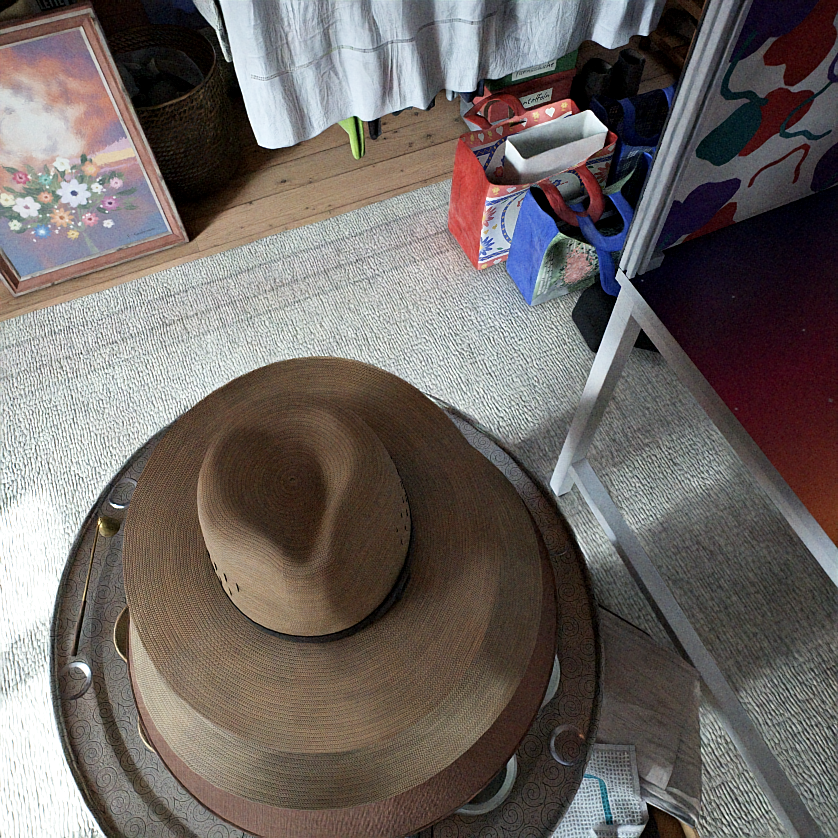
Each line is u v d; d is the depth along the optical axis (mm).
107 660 1127
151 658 592
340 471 535
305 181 2431
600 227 1997
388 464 552
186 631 593
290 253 2256
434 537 623
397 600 594
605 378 1308
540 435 1911
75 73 1823
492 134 2115
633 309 1123
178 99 2066
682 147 871
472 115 2173
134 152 2026
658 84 2672
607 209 2211
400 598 591
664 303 1061
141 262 2253
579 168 1970
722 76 796
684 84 818
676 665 1182
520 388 1987
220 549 522
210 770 623
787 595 1683
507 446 1295
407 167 2460
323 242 2279
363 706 564
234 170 2450
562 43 2105
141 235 2223
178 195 2395
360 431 551
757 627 1646
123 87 1874
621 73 2495
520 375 2009
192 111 2126
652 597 1473
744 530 1767
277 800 614
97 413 1965
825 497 899
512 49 2062
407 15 1801
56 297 2185
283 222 2334
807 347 1017
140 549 623
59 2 2143
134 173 2072
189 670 584
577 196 2152
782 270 1091
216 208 2370
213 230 2320
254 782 613
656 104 2306
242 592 545
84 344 2085
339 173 2448
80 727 1071
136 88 2149
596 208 1947
